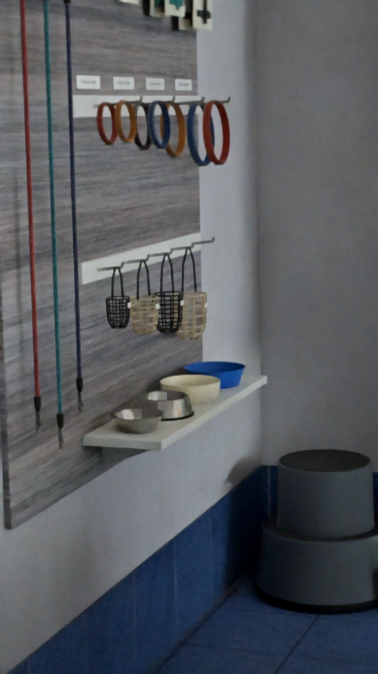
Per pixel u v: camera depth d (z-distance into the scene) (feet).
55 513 10.672
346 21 14.665
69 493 10.747
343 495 13.949
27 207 9.918
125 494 11.977
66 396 10.638
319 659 12.759
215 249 13.984
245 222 14.874
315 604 13.889
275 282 15.355
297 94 14.957
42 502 10.306
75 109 10.504
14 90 9.672
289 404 15.513
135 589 12.197
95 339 11.114
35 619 10.406
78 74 10.648
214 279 13.986
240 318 14.822
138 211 11.873
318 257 15.150
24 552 10.197
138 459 12.231
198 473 13.727
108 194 11.262
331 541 13.849
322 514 13.959
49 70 9.901
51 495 10.447
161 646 12.845
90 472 11.109
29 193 9.691
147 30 11.928
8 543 9.953
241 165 14.680
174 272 12.735
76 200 10.690
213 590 14.197
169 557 12.967
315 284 15.206
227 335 14.431
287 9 14.855
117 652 11.858
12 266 9.732
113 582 11.792
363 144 14.800
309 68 14.871
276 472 15.658
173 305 12.126
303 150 15.027
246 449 15.174
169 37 12.420
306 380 15.405
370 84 14.680
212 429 14.081
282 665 12.639
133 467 12.128
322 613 13.877
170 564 12.998
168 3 11.789
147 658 12.522
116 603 11.802
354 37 14.662
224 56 14.047
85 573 11.239
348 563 13.873
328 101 14.856
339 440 15.382
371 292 15.012
